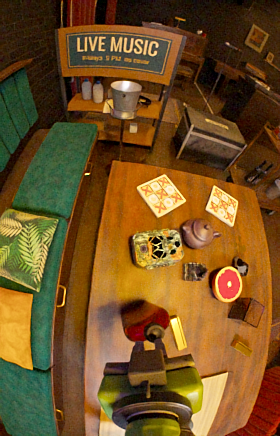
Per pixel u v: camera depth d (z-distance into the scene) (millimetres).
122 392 84
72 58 742
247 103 1679
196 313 408
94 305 386
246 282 463
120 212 507
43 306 585
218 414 233
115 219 495
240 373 317
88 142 1008
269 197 1434
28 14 308
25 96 742
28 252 582
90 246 1184
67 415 546
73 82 1320
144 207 526
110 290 409
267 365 840
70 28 512
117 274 430
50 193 812
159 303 411
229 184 634
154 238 424
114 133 1559
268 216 1585
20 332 453
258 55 1868
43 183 831
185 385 83
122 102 802
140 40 640
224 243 513
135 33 591
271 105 1537
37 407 320
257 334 383
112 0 940
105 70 861
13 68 474
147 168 596
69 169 892
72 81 1207
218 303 426
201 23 1626
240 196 617
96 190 1386
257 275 479
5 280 591
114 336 358
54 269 673
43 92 1052
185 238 461
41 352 488
